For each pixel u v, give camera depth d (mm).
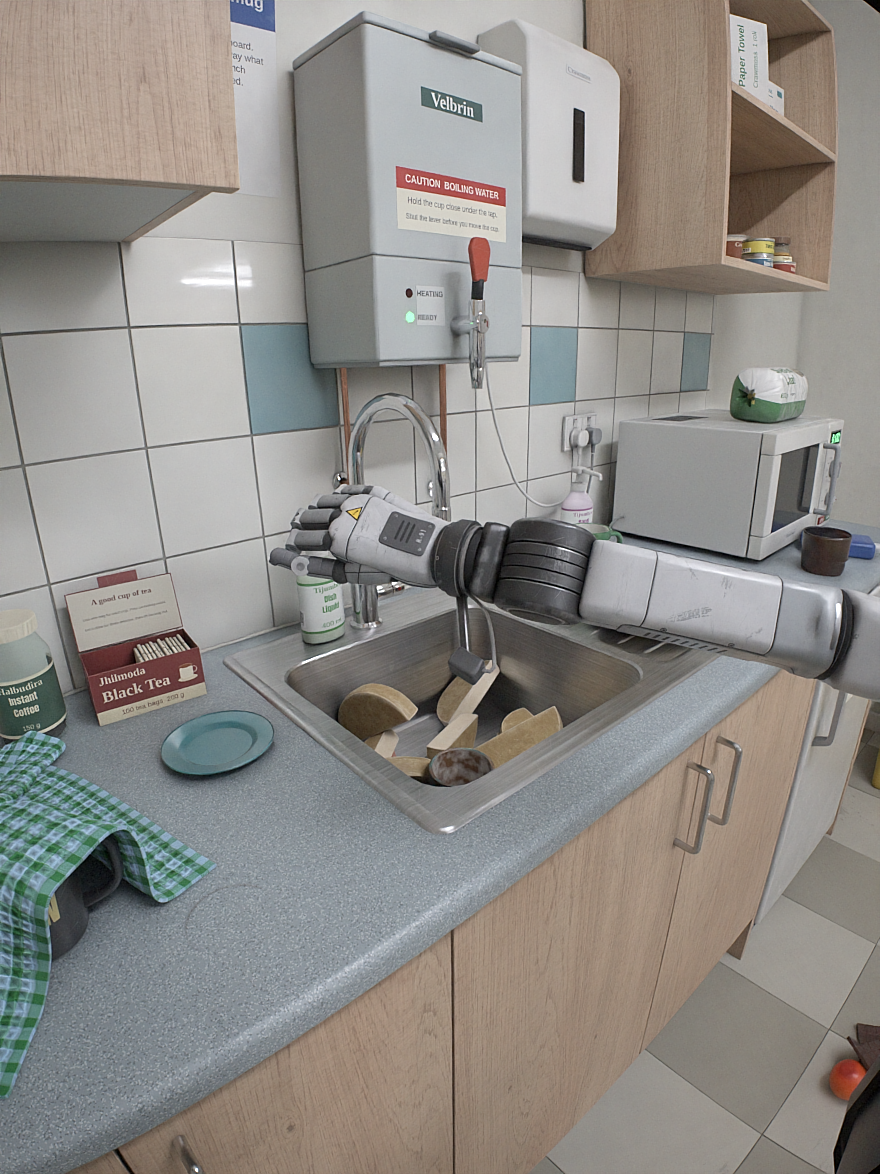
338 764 663
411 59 715
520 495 1311
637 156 1111
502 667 1057
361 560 518
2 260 647
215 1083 370
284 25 773
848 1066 1019
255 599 969
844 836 1703
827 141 1295
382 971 451
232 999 408
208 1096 396
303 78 774
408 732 1018
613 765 646
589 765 648
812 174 1345
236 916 477
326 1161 508
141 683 759
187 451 846
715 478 1242
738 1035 1187
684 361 1601
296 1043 440
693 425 1260
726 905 1116
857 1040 1131
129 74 422
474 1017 601
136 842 461
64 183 468
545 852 561
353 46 687
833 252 1920
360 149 726
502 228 877
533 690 1011
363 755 673
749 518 1210
